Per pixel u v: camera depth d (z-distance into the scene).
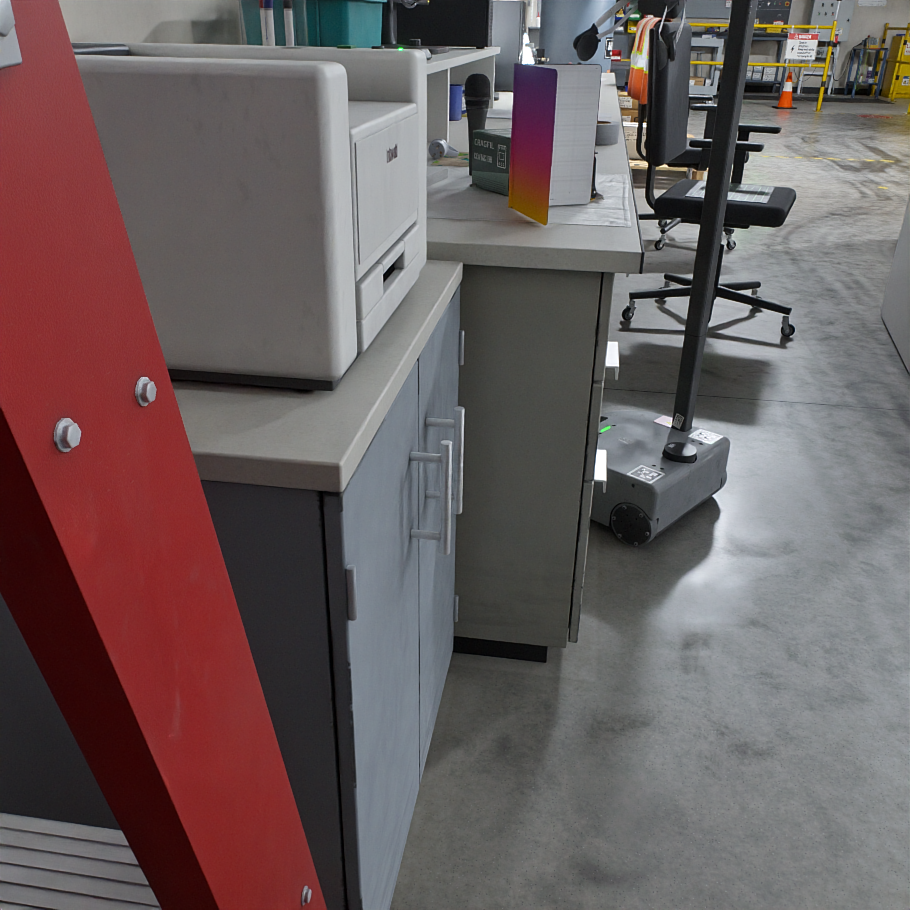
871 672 1.522
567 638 1.591
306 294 0.692
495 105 3.072
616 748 1.352
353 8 1.422
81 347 0.242
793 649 1.574
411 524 0.955
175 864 0.329
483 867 1.158
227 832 0.352
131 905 0.429
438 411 1.079
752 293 3.436
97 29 1.185
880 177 6.543
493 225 1.279
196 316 0.716
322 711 0.750
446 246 1.183
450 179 1.633
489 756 1.333
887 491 2.117
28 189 0.218
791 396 2.648
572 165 1.387
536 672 1.507
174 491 0.299
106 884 0.440
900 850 1.194
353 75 0.929
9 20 0.195
